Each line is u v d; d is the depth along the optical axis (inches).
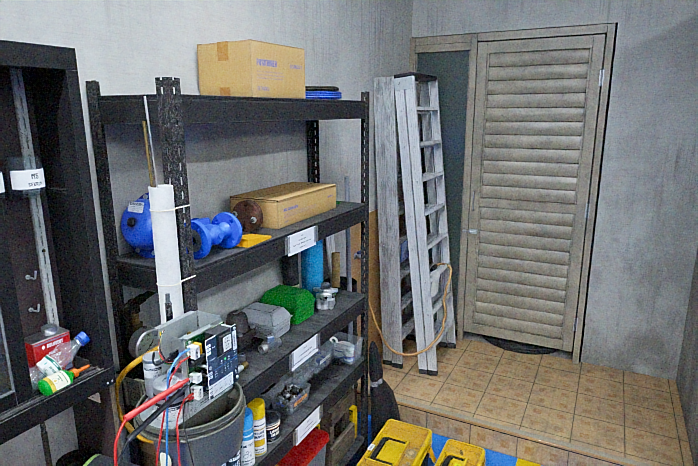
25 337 50.37
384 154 122.18
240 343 74.38
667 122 115.67
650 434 105.11
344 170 111.38
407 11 133.79
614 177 122.92
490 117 131.93
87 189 48.60
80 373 51.85
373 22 116.62
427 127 133.52
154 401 28.92
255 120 62.49
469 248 141.44
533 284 135.76
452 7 132.00
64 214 51.20
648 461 97.05
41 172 47.75
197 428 31.28
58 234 52.36
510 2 125.46
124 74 59.71
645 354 127.94
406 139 118.42
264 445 72.50
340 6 102.60
